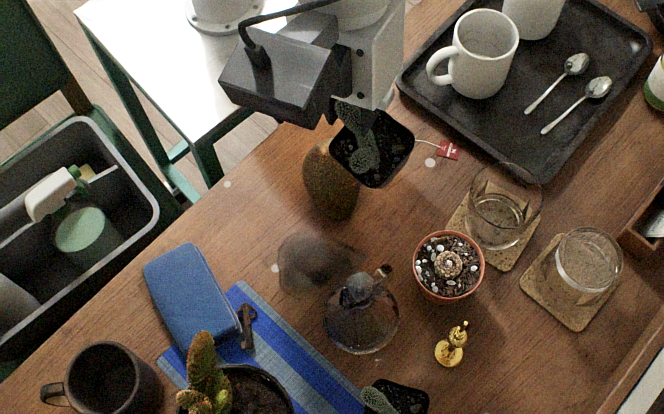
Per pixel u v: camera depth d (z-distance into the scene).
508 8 0.924
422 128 0.903
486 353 0.775
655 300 0.794
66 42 1.938
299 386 0.765
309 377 0.769
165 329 0.798
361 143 0.612
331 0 0.415
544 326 0.786
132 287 0.821
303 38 0.453
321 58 0.437
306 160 0.812
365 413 0.701
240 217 0.856
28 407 0.762
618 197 0.852
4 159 1.779
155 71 1.011
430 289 0.746
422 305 0.802
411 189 0.866
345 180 0.799
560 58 0.940
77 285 0.997
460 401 0.753
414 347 0.781
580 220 0.841
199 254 0.813
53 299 0.988
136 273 0.829
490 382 0.761
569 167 0.872
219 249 0.839
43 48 1.096
